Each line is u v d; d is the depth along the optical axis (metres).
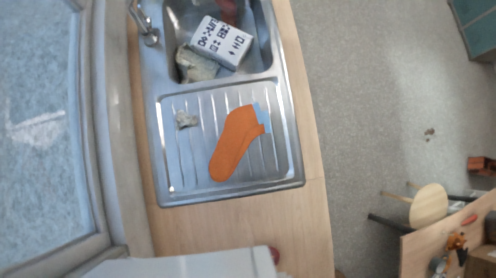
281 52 1.033
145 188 1.005
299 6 1.993
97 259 0.611
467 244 1.144
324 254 0.990
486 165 1.740
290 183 1.005
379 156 1.923
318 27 1.982
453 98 1.955
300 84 1.030
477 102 1.956
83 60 0.745
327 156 1.923
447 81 1.965
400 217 1.894
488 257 0.975
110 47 0.854
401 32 1.987
